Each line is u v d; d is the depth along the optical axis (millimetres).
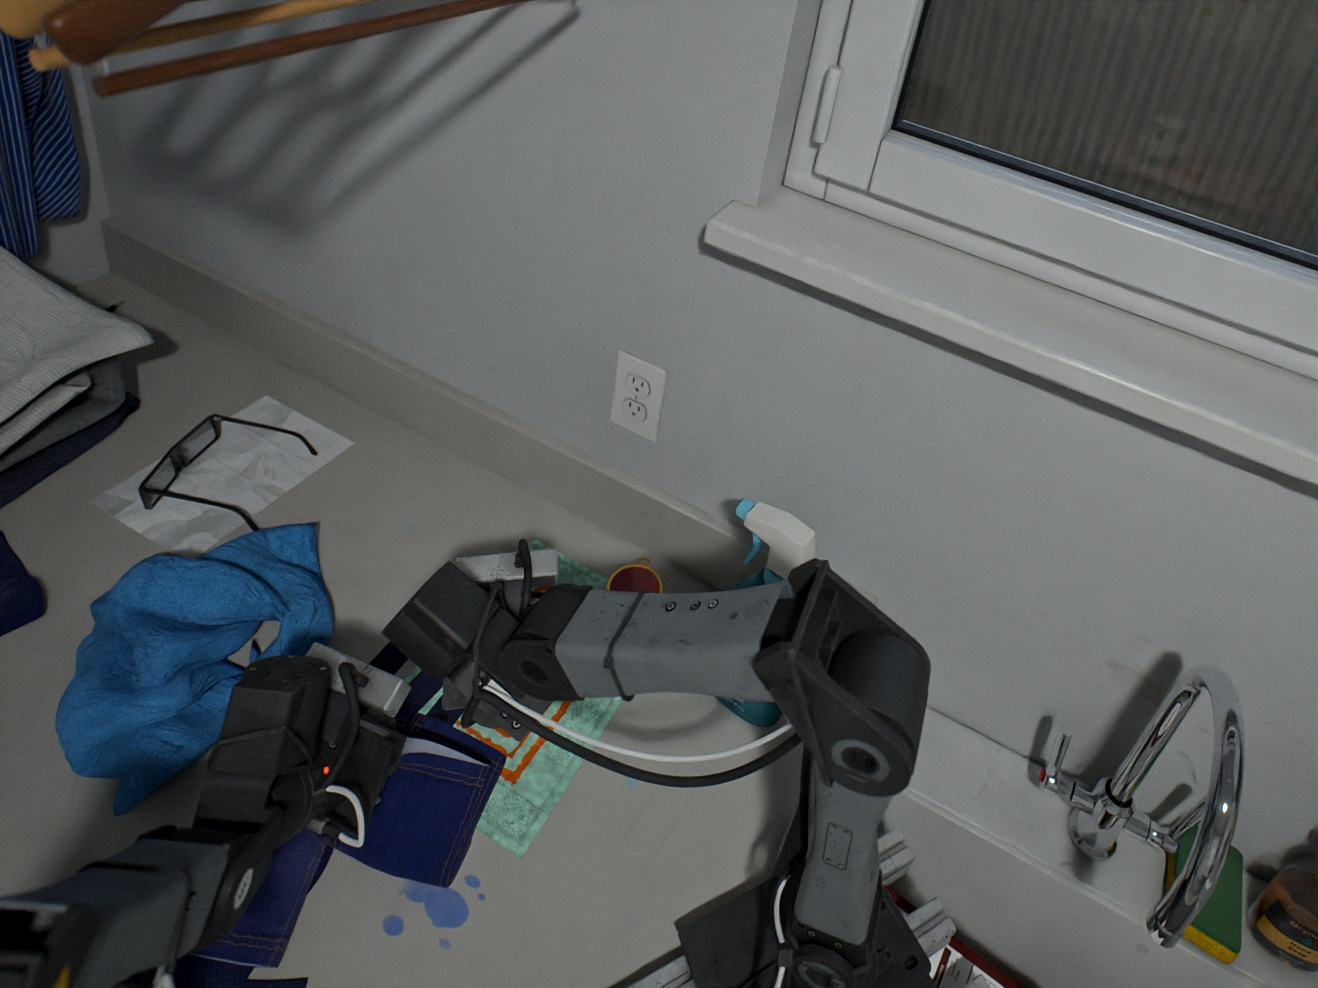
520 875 786
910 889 988
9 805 759
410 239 1117
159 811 776
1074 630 924
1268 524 793
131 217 1357
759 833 855
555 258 1028
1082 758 984
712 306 960
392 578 1024
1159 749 854
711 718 949
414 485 1149
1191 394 736
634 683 588
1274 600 818
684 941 736
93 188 1342
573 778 867
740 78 843
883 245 869
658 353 1017
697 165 900
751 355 963
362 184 1116
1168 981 884
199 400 1207
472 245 1076
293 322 1254
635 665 580
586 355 1066
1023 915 933
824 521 1009
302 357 1277
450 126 1018
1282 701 854
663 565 1114
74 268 1357
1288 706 854
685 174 910
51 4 436
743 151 872
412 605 651
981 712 1020
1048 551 900
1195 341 818
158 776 767
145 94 1229
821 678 516
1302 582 801
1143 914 884
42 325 1073
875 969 692
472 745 870
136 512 1034
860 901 613
